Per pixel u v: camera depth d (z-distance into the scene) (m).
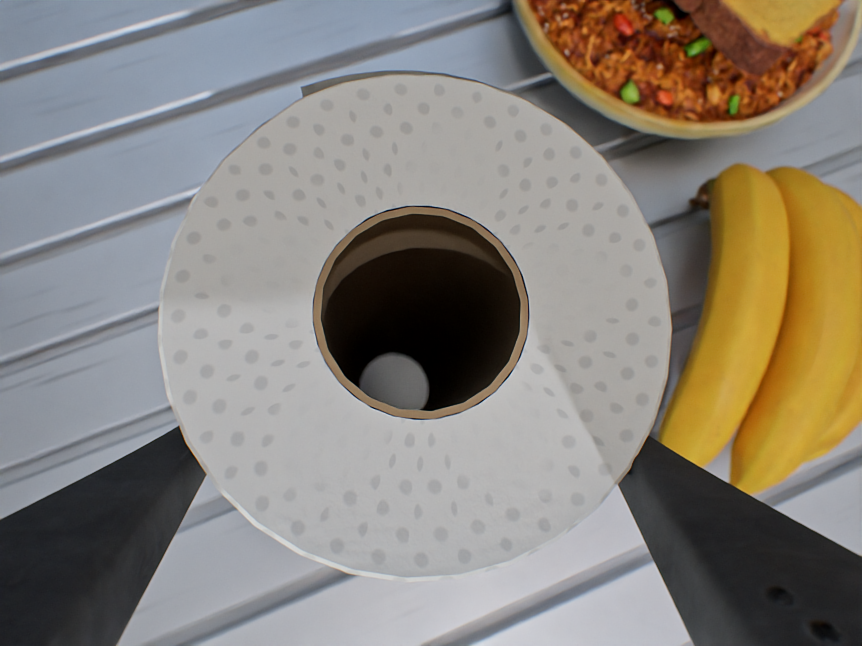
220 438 0.116
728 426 0.305
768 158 0.402
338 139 0.127
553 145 0.131
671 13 0.338
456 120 0.130
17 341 0.347
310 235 0.123
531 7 0.354
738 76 0.347
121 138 0.372
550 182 0.129
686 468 0.116
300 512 0.114
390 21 0.399
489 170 0.129
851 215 0.330
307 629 0.333
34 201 0.361
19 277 0.353
